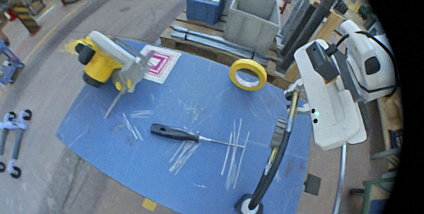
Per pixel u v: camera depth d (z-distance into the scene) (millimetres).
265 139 410
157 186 373
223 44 1101
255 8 1181
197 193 364
